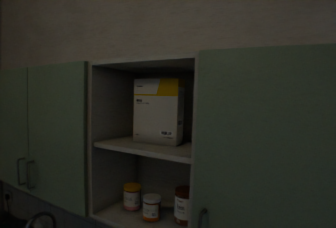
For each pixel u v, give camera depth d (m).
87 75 0.876
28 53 1.625
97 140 0.916
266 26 0.849
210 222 0.645
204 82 0.629
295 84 0.520
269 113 0.553
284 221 0.548
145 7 1.107
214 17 0.945
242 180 0.594
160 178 1.098
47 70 0.969
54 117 0.962
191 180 0.688
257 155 0.572
